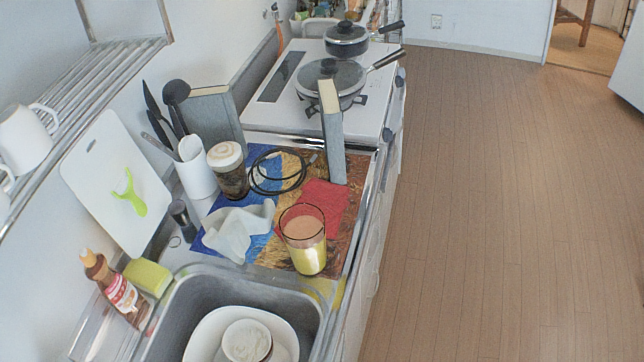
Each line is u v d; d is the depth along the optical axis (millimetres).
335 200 961
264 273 853
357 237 892
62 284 692
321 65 1136
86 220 760
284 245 899
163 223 974
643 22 1972
